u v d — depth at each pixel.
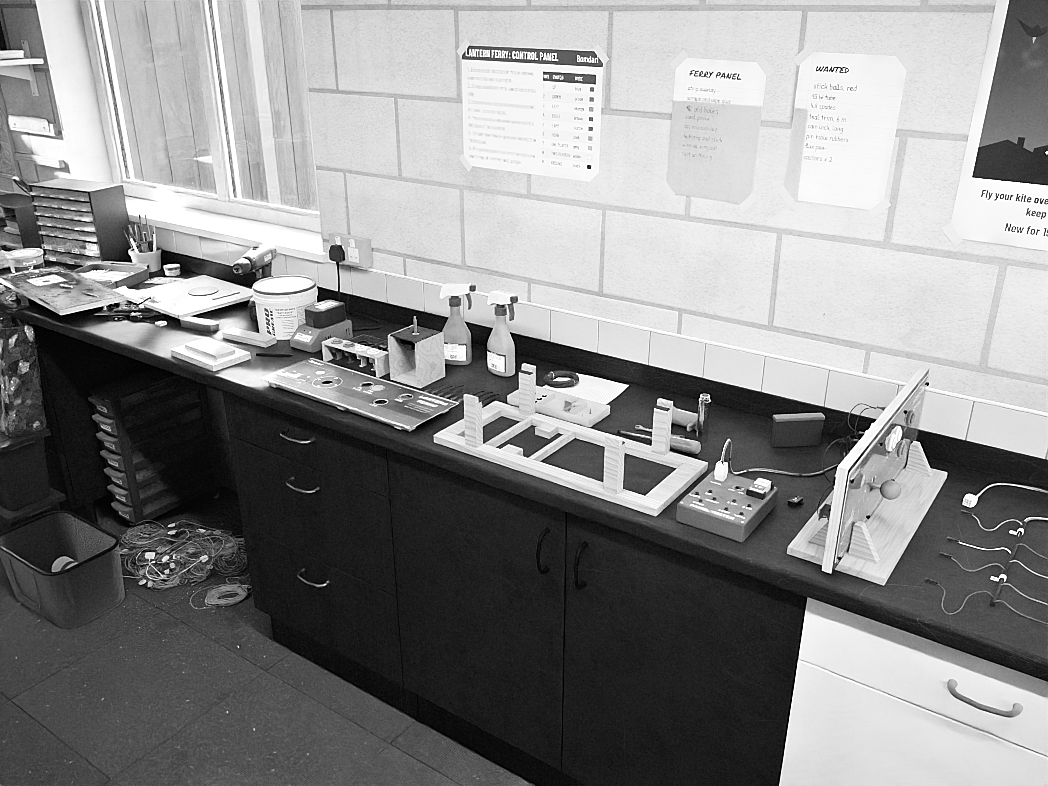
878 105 1.791
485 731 2.344
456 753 2.393
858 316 1.957
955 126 1.727
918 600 1.497
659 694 1.872
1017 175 1.693
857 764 1.644
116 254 3.363
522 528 1.943
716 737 1.820
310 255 2.882
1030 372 1.795
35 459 3.051
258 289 2.621
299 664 2.715
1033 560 1.602
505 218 2.419
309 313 2.564
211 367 2.427
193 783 2.303
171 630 2.863
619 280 2.276
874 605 1.495
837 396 2.036
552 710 2.085
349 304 2.870
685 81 2.003
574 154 2.228
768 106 1.918
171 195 3.531
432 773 2.331
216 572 3.130
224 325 2.770
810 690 1.649
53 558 3.133
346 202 2.748
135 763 2.365
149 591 3.052
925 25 1.700
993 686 1.442
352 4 2.479
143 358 2.575
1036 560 1.602
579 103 2.174
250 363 2.480
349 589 2.398
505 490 1.934
